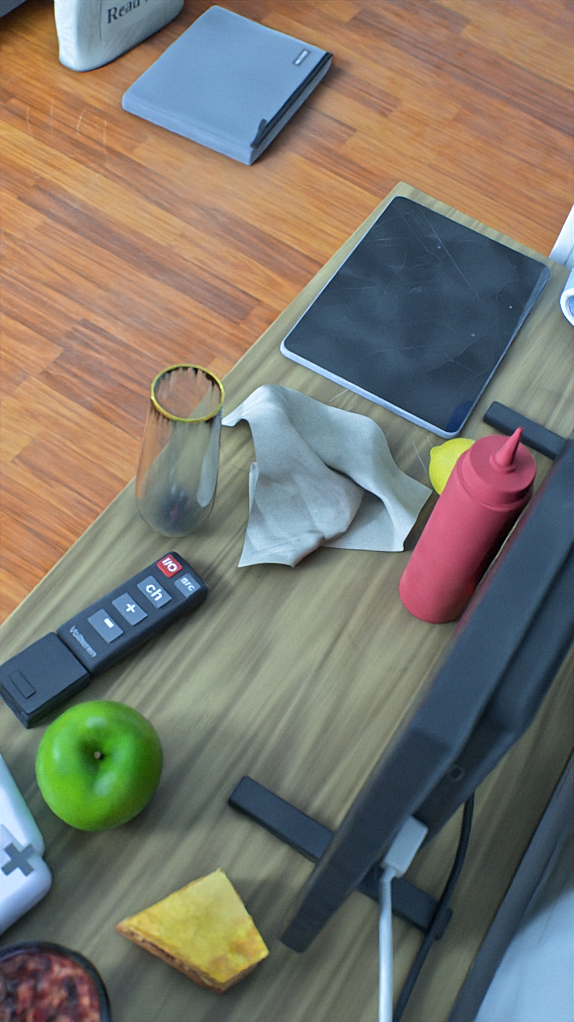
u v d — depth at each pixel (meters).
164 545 0.827
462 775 0.549
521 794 0.763
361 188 1.880
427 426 0.926
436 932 0.687
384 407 0.936
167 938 0.642
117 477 1.476
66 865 0.689
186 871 0.699
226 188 1.825
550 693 0.811
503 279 1.036
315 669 0.791
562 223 1.913
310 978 0.675
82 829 0.671
